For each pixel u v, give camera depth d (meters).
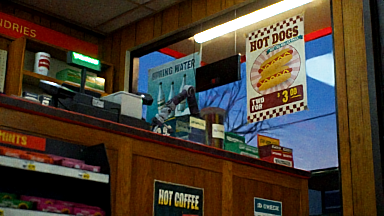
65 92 2.412
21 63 4.356
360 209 3.168
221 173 2.935
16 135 2.198
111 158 2.491
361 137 3.252
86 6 4.687
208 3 4.351
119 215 2.457
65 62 4.868
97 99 2.766
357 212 3.177
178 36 4.582
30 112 2.255
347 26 3.465
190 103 3.384
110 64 4.925
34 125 2.264
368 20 3.370
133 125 2.820
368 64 3.311
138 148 2.594
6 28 4.530
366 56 3.330
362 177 3.199
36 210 2.013
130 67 4.931
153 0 4.560
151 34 4.749
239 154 3.016
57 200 2.230
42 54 4.561
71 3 4.643
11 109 2.211
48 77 4.490
